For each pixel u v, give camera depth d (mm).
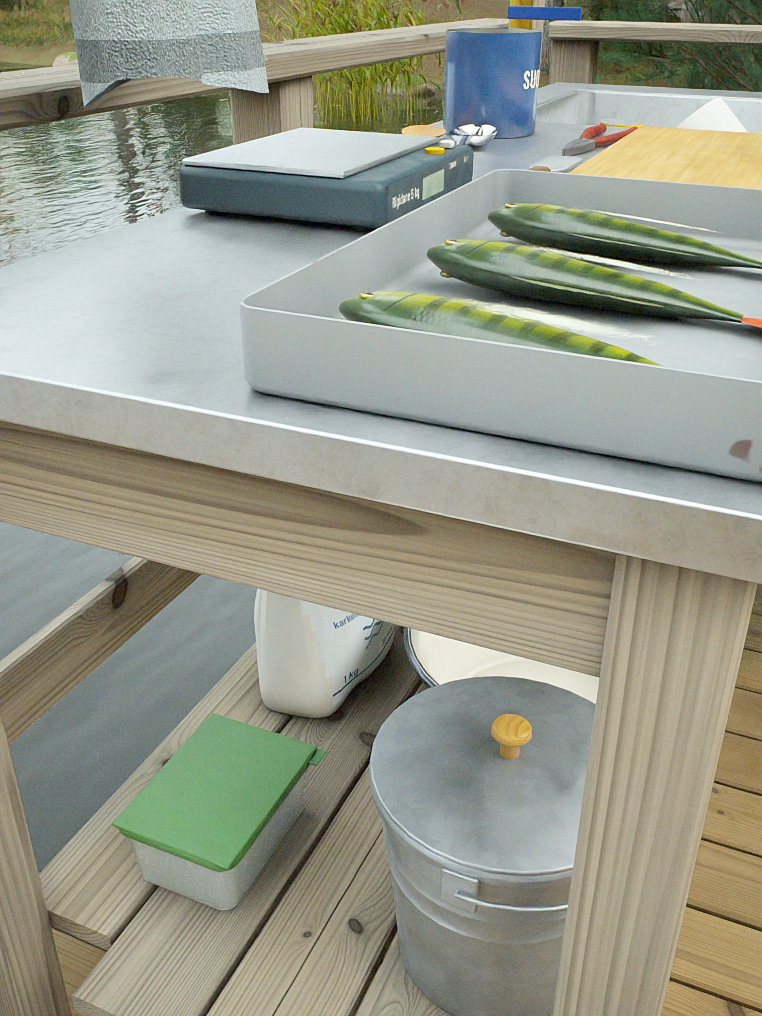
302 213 792
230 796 931
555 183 783
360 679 1181
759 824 1402
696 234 756
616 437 417
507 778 756
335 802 1034
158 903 919
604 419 416
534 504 419
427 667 1057
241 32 769
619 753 483
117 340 557
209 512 538
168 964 862
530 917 728
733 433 396
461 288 641
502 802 735
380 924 900
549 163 1026
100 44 672
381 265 619
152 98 949
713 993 1176
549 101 1609
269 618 1108
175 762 971
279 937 887
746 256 718
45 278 668
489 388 431
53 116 836
